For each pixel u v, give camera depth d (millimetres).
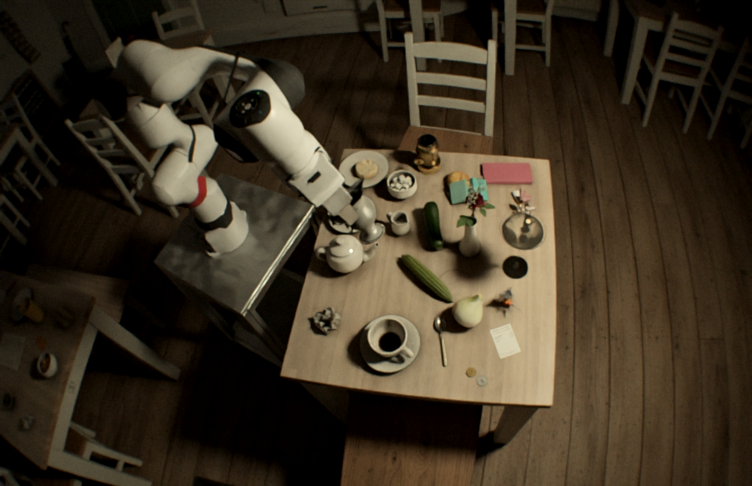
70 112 3688
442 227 1323
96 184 2884
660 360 1690
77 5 3150
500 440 1578
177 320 2152
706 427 1464
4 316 1394
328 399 1357
